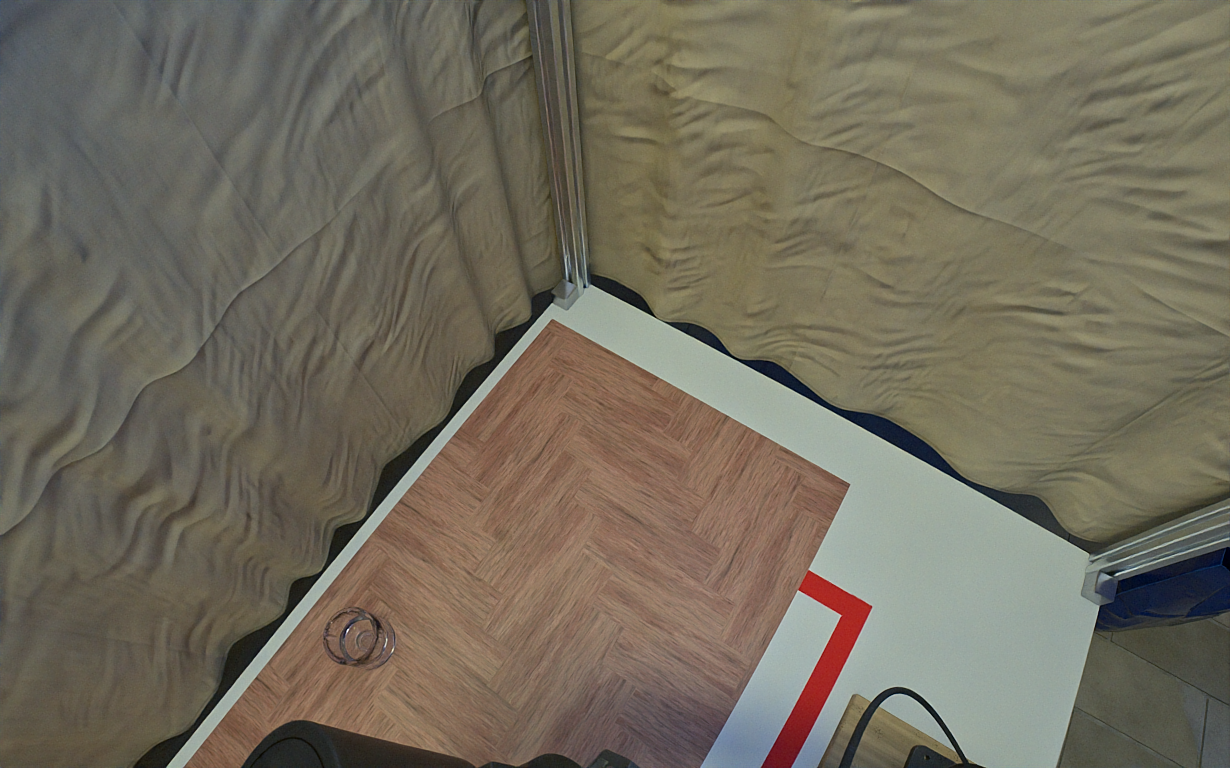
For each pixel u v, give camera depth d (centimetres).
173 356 40.0
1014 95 38.4
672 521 71.7
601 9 53.9
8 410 31.8
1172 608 107.6
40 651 40.8
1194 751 120.3
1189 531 52.4
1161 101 33.7
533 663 64.0
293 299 49.0
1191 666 129.4
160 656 53.5
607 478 74.6
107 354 36.8
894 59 42.4
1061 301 49.4
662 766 58.5
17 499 34.6
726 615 66.1
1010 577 66.9
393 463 92.6
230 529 53.2
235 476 52.2
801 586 67.6
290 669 63.4
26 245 28.9
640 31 54.1
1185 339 43.2
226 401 46.1
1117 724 124.1
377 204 52.4
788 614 66.1
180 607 53.2
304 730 13.7
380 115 47.5
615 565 69.2
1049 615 64.4
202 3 31.0
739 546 70.0
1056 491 68.6
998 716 59.4
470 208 65.7
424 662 64.0
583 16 55.6
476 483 74.5
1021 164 42.0
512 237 73.3
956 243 50.5
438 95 53.0
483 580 68.6
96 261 32.4
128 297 35.2
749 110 54.0
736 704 61.5
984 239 48.9
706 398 80.0
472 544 70.7
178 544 49.7
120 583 45.5
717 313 81.0
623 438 77.2
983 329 57.1
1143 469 56.5
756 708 61.2
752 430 77.4
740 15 46.4
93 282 32.8
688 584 68.0
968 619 64.8
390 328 61.5
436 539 71.1
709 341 180.5
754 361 176.8
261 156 39.7
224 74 34.4
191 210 37.5
